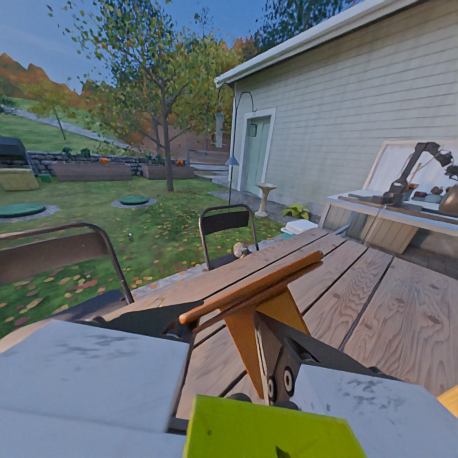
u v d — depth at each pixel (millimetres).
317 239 761
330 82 2835
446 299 455
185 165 7404
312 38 2538
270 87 3713
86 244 640
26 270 551
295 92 3319
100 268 1506
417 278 534
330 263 575
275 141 3926
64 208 2792
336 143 2966
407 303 430
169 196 4061
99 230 643
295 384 52
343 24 2238
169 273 1516
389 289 475
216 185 6028
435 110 2064
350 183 2939
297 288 449
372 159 2633
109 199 3455
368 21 2088
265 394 71
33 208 2472
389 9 1922
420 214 1106
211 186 5763
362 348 314
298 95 3290
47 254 576
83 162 5346
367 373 56
